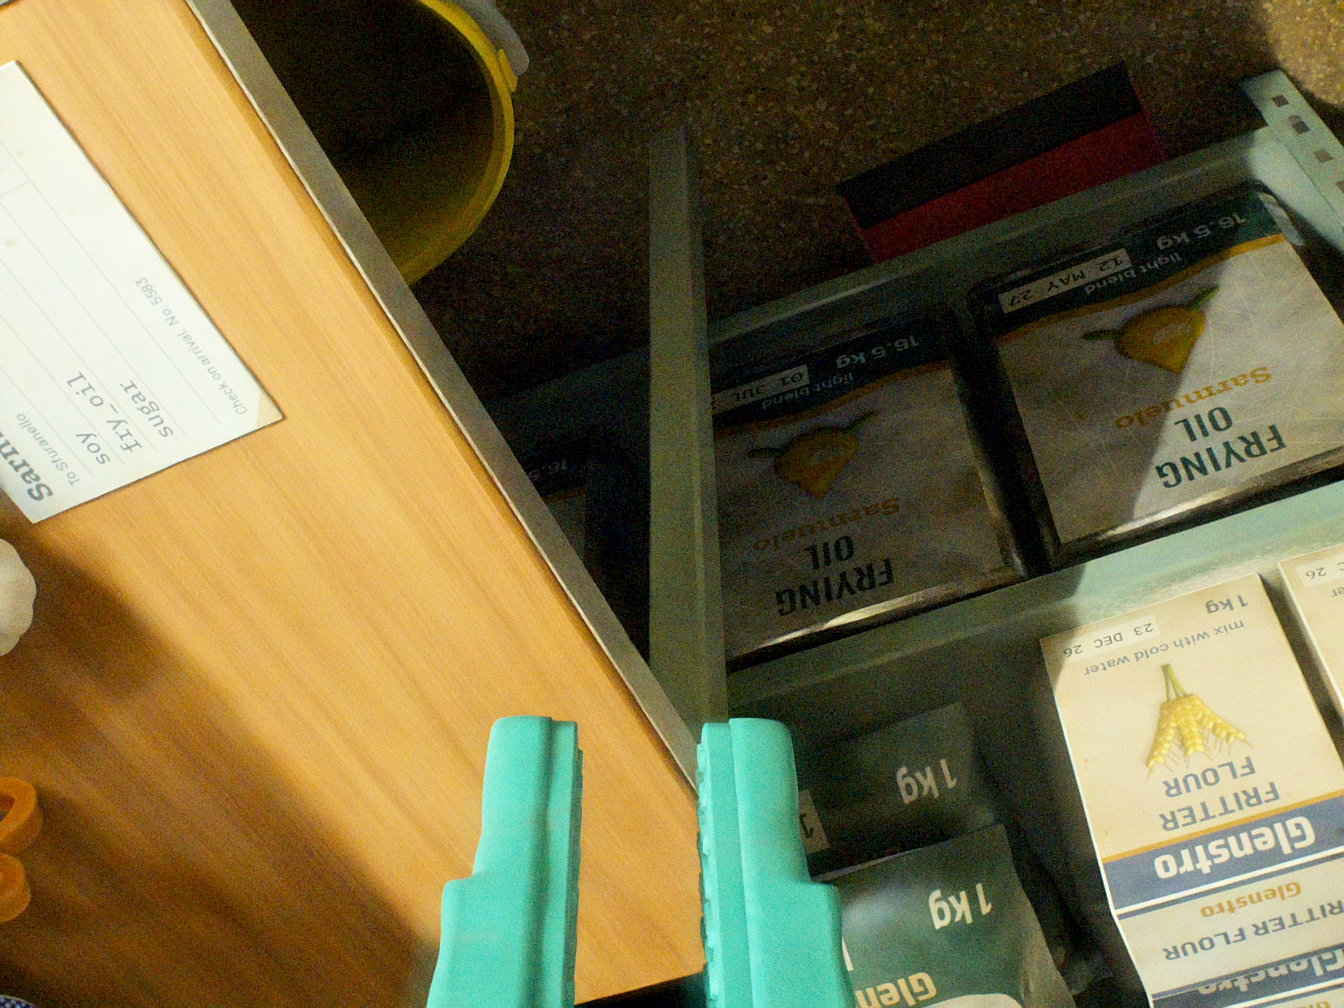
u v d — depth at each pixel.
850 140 1.344
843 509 1.152
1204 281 1.173
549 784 0.212
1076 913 1.115
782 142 1.345
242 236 0.506
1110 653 0.932
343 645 0.607
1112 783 0.861
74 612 0.597
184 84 0.476
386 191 1.260
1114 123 1.329
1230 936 0.812
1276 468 0.999
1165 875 0.804
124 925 0.705
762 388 1.309
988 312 1.262
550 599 0.593
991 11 1.277
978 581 1.046
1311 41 1.288
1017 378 1.183
